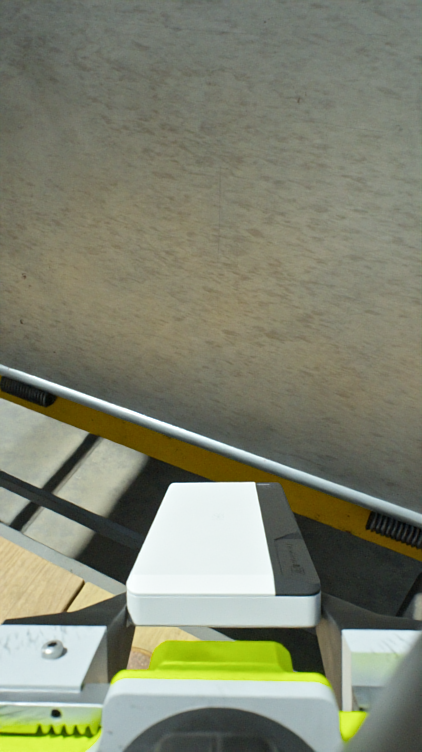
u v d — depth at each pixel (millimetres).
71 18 531
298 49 452
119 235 641
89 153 602
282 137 495
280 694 109
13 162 660
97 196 627
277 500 276
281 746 101
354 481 666
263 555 203
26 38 566
